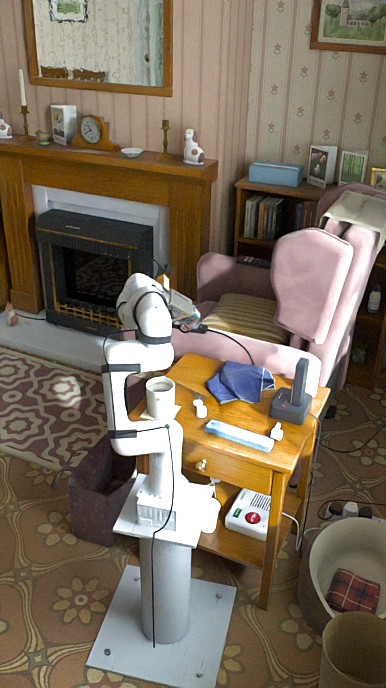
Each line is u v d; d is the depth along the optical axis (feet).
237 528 6.585
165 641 6.034
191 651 6.005
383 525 6.894
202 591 6.612
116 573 6.838
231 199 9.905
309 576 6.291
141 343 4.999
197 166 8.846
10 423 9.047
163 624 5.898
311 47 8.787
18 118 10.334
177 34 8.591
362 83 8.787
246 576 6.841
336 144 9.329
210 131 9.039
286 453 5.533
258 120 9.661
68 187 10.126
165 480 5.110
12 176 10.465
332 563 6.926
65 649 6.032
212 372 6.645
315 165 9.199
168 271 5.906
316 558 6.559
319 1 8.468
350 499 7.899
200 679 5.758
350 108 9.010
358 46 8.525
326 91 9.042
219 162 9.200
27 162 10.243
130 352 4.943
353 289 6.601
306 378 5.893
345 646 5.679
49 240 10.369
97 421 9.137
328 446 8.797
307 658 6.004
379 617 5.452
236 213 9.596
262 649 6.081
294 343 7.186
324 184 9.154
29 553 7.045
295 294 6.586
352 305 6.860
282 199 9.629
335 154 9.195
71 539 7.240
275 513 5.752
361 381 10.052
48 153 9.612
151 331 4.894
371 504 7.828
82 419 9.170
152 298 5.099
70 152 9.435
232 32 8.447
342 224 6.695
